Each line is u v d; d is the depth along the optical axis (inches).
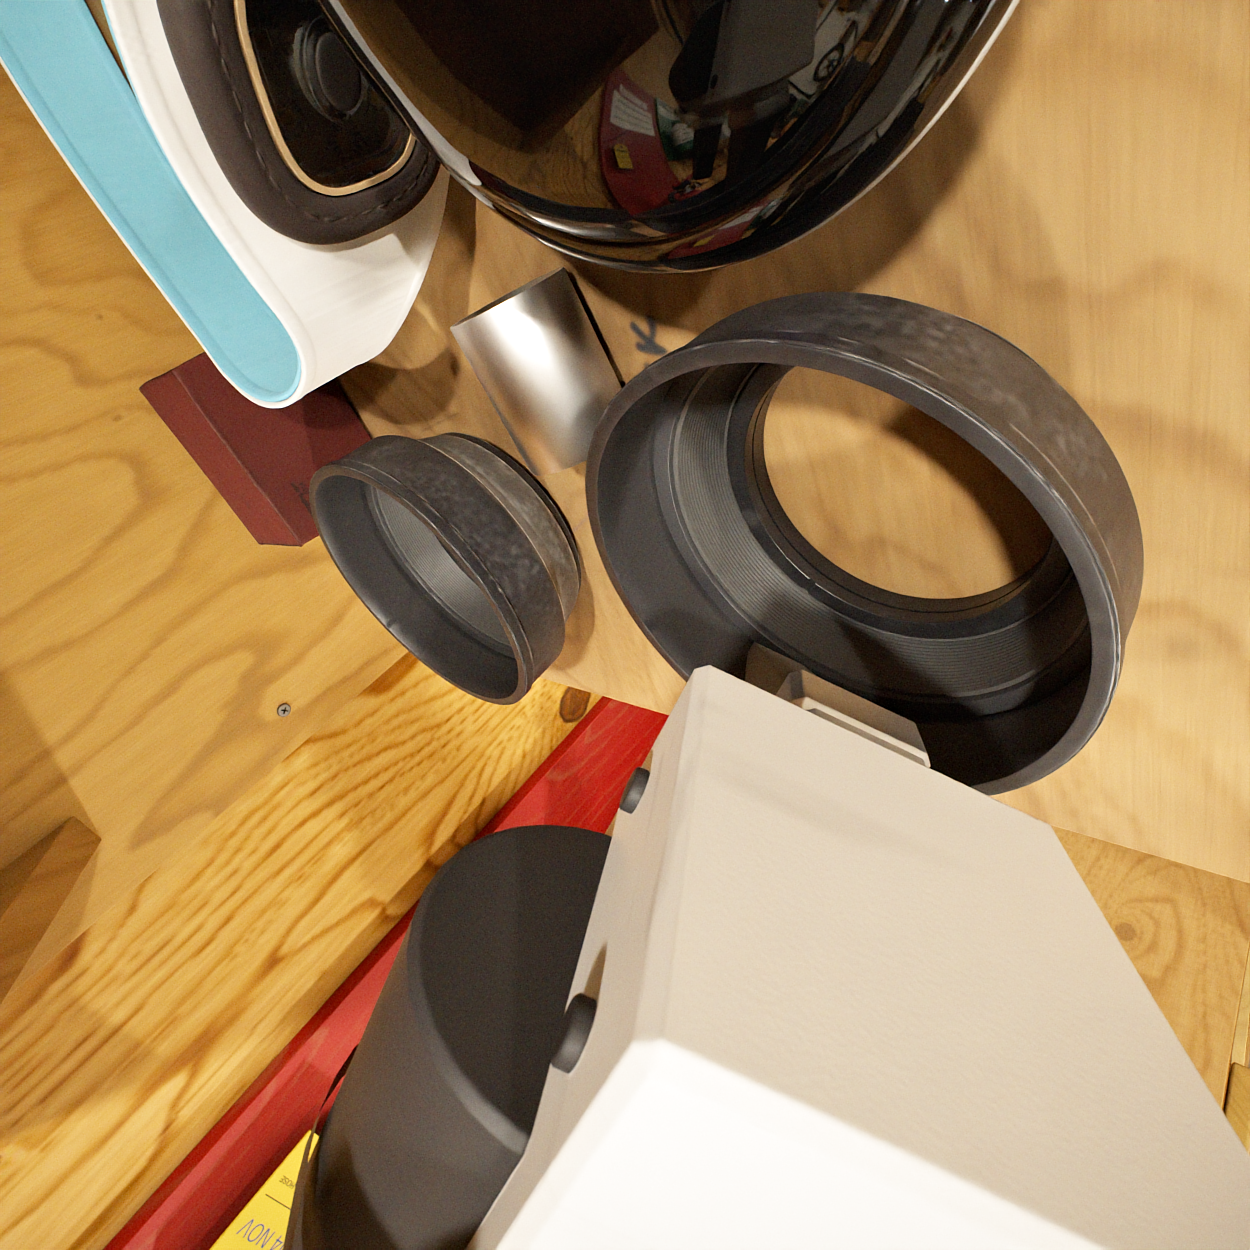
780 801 3.08
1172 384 4.80
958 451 6.00
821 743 3.69
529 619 9.22
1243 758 6.19
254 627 14.50
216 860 14.95
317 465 11.42
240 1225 15.09
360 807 17.12
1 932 10.86
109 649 12.80
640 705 12.31
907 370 3.93
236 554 14.10
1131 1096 2.43
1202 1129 2.44
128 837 13.35
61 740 12.47
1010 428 3.86
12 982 10.73
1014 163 4.57
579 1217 2.10
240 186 5.52
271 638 14.76
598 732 21.86
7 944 10.87
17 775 12.11
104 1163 14.19
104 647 12.75
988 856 3.40
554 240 4.77
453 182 7.49
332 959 17.05
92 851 12.78
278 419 10.96
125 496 12.71
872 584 7.49
